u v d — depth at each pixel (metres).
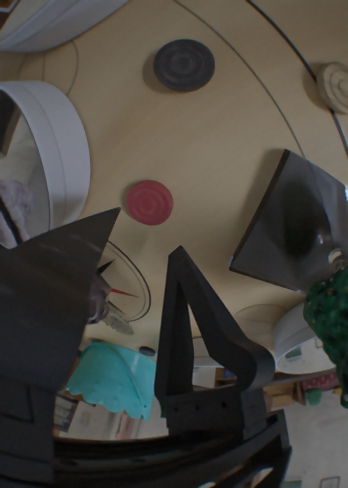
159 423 2.647
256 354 0.052
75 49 0.054
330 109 0.054
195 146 0.091
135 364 0.311
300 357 0.144
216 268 0.147
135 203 0.114
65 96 0.075
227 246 0.131
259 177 0.094
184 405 0.059
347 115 0.051
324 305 0.075
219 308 0.075
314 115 0.060
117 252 0.159
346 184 0.077
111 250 0.159
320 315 0.074
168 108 0.079
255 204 0.105
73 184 0.098
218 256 0.139
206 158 0.095
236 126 0.079
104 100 0.079
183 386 0.076
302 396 1.339
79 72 0.066
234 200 0.107
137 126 0.089
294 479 0.770
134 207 0.117
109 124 0.090
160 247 0.145
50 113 0.065
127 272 0.174
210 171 0.099
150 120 0.085
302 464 0.888
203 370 0.205
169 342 0.080
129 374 0.283
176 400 0.063
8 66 0.052
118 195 0.122
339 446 0.755
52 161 0.074
